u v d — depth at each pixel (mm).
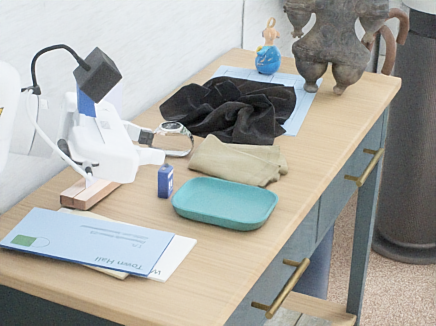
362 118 1676
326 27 1705
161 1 1677
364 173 1653
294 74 1874
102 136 1076
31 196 1357
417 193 2656
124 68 1598
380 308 2505
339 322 2074
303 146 1555
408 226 2710
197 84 1708
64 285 1147
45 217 1278
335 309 2120
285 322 2067
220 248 1244
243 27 2082
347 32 1710
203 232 1281
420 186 2645
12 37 1266
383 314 2479
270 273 1331
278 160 1472
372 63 3420
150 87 1710
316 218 1527
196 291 1147
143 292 1140
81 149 1031
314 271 2255
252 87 1750
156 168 1458
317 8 1689
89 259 1183
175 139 1562
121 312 1106
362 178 1635
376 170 1930
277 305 1269
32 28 1307
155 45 1692
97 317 1164
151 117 1644
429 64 2487
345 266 2698
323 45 1714
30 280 1155
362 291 2082
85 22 1442
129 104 1644
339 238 2846
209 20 1903
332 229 2250
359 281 2060
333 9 1682
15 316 1232
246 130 1579
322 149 1547
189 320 1090
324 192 1533
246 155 1464
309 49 1718
